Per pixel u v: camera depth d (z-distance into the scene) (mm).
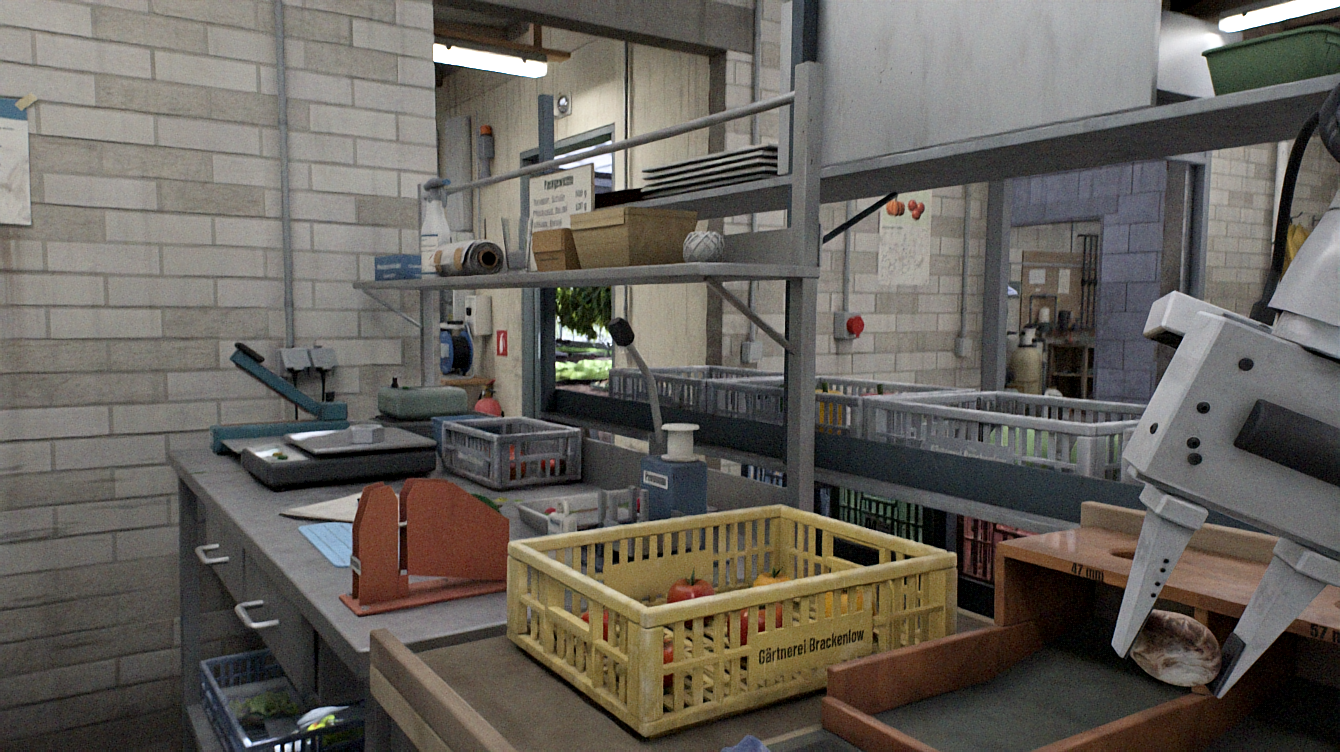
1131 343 8446
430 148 2965
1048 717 908
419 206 2842
